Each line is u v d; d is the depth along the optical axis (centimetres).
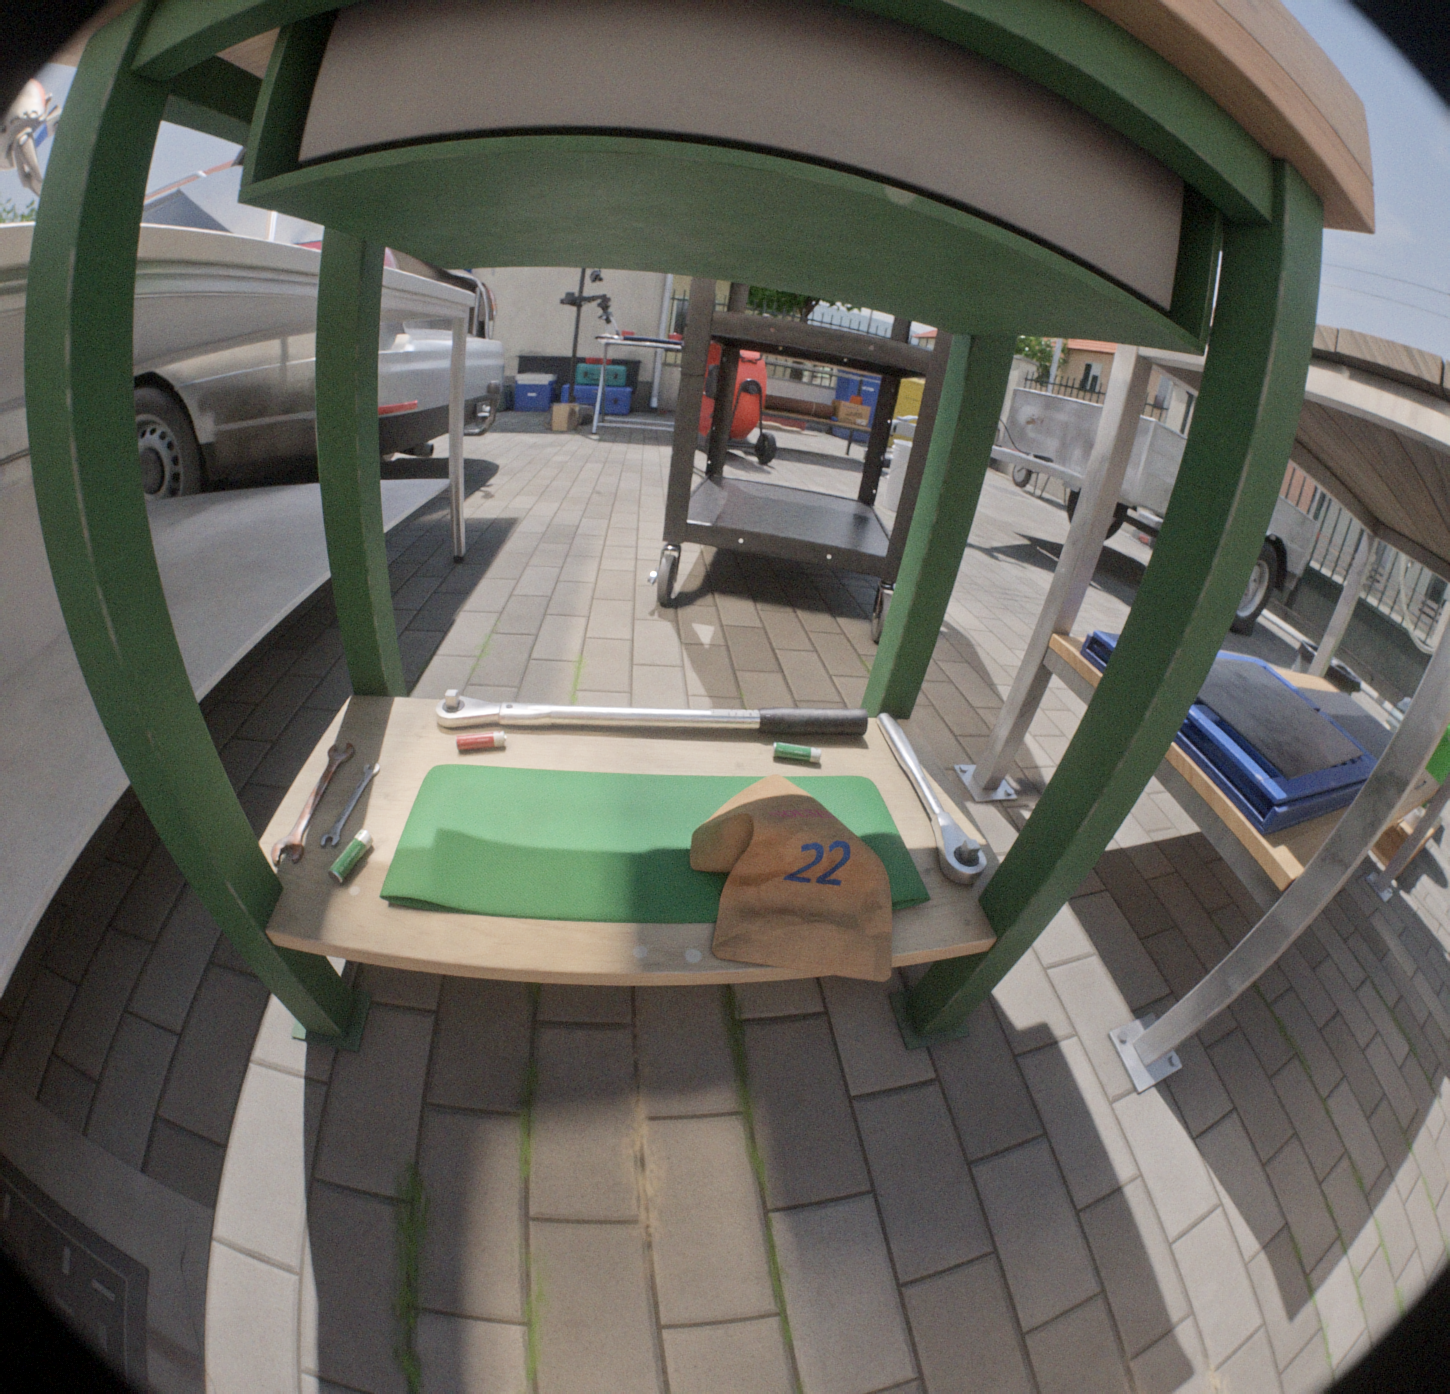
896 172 17.0
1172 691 27.5
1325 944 56.1
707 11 11.8
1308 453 59.8
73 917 33.3
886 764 59.3
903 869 44.6
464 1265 24.8
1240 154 10.9
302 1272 18.3
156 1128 21.6
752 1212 33.6
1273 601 290.4
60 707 34.9
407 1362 15.1
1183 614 25.4
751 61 13.6
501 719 54.6
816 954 37.4
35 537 37.4
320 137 11.8
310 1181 26.0
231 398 109.0
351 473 43.7
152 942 37.6
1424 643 160.4
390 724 52.5
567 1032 46.6
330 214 17.1
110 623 16.3
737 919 39.3
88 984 28.5
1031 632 156.8
